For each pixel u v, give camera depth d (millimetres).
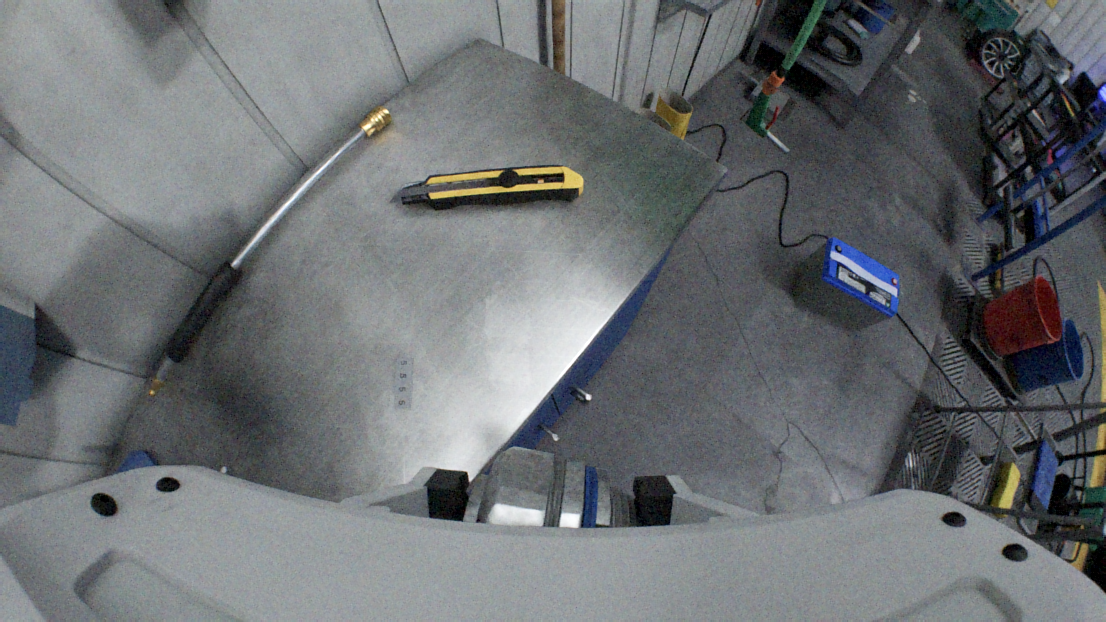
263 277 374
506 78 465
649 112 1117
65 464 205
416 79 473
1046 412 1171
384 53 398
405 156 423
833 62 1531
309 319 361
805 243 1399
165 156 236
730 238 1392
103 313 236
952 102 1884
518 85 460
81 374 221
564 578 51
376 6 339
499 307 368
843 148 1580
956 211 1521
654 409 1204
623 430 1183
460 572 51
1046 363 911
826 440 1172
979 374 1242
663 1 814
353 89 401
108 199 194
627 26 789
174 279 321
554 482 107
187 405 324
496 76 467
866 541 53
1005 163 1562
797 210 1446
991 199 1493
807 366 1250
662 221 400
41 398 162
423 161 420
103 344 247
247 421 325
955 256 1427
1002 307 1061
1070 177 1927
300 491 308
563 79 465
